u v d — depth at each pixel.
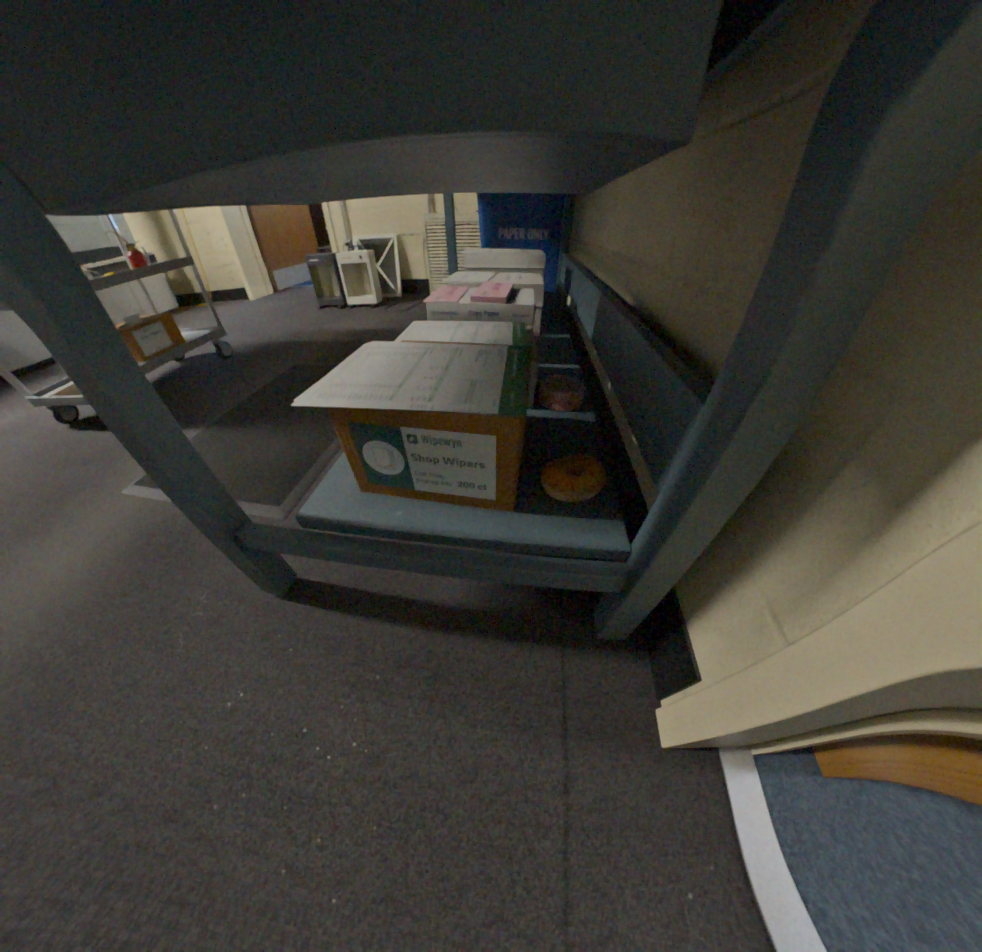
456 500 0.415
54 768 0.301
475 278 0.960
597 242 1.053
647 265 0.586
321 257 2.068
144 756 0.319
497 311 0.726
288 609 0.512
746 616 0.272
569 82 0.142
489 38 0.131
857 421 0.179
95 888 0.243
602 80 0.139
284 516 0.678
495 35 0.130
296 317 2.136
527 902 0.246
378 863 0.270
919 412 0.137
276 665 0.439
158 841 0.262
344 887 0.250
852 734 0.220
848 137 0.101
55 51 0.143
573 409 0.619
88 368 0.224
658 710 0.388
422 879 0.261
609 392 0.832
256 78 0.145
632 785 0.330
